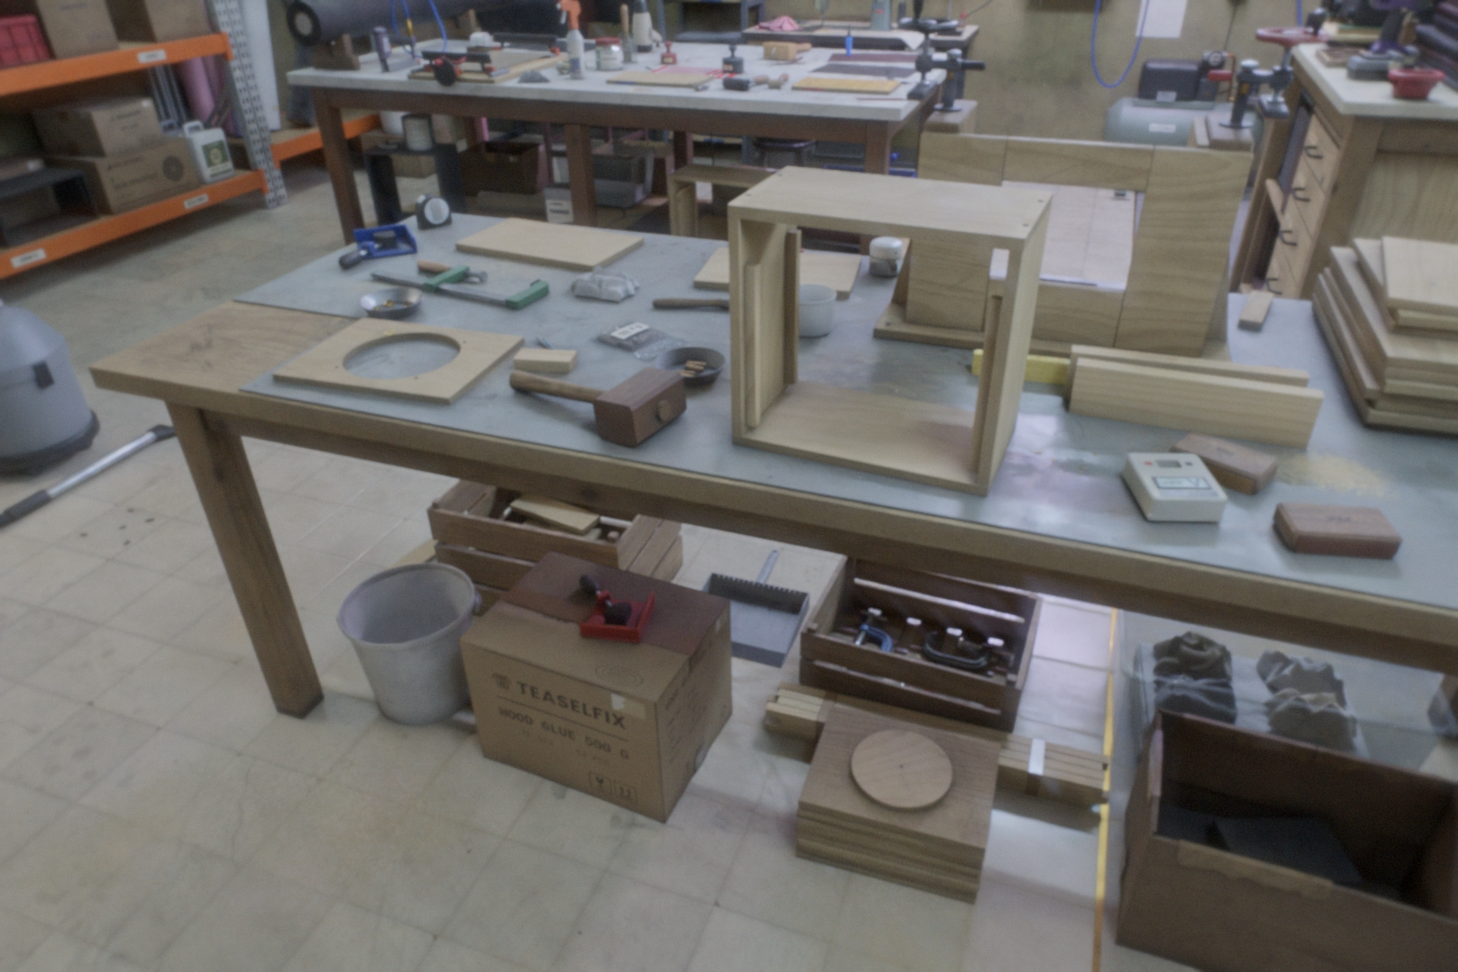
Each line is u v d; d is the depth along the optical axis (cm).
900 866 160.8
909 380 145.1
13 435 271.2
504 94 346.1
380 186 414.6
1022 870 165.5
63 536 254.9
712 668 180.6
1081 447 127.4
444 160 401.4
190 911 160.8
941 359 151.4
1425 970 133.4
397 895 162.8
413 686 188.8
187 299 401.8
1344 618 102.6
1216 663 186.0
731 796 179.7
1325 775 155.2
